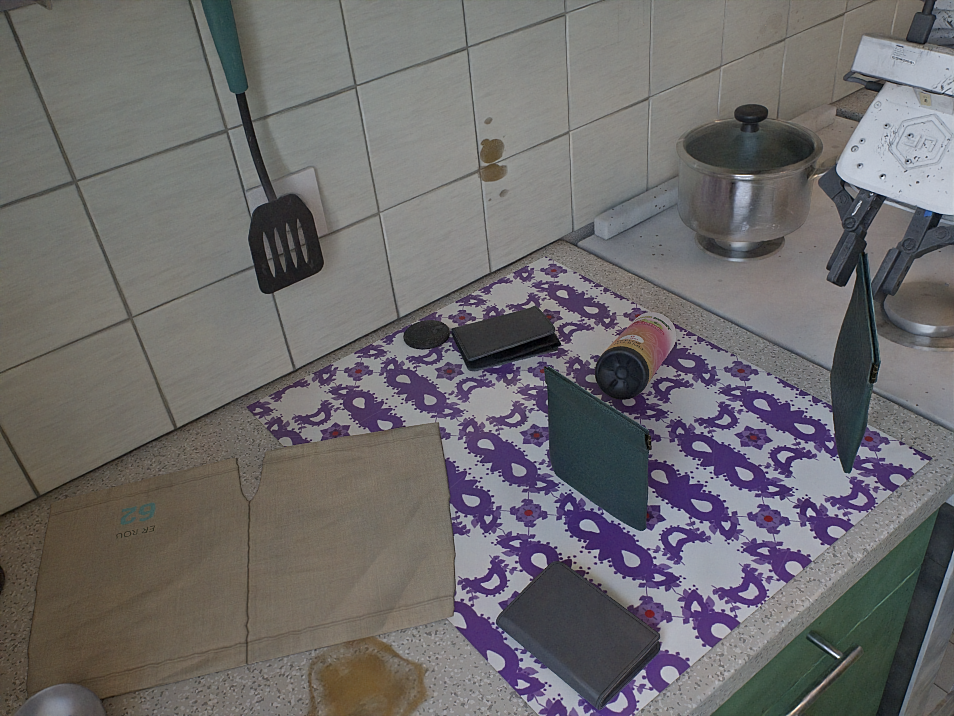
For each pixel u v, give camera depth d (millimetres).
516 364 1025
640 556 784
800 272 1137
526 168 1148
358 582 790
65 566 840
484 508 848
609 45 1146
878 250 1161
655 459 879
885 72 592
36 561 852
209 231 910
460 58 1010
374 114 972
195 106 846
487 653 720
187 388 974
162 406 965
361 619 758
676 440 898
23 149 770
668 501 833
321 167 959
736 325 1071
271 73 878
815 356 998
